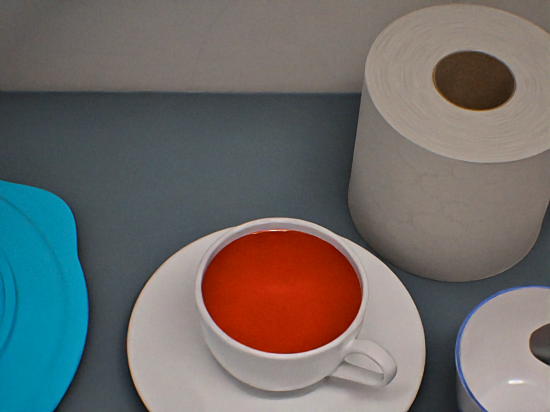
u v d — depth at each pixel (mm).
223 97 769
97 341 664
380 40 668
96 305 677
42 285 665
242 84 778
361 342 608
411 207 665
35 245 679
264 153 747
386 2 734
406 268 704
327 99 776
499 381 661
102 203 716
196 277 617
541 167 646
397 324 672
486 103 694
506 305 629
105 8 722
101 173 728
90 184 723
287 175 739
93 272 689
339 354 614
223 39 747
